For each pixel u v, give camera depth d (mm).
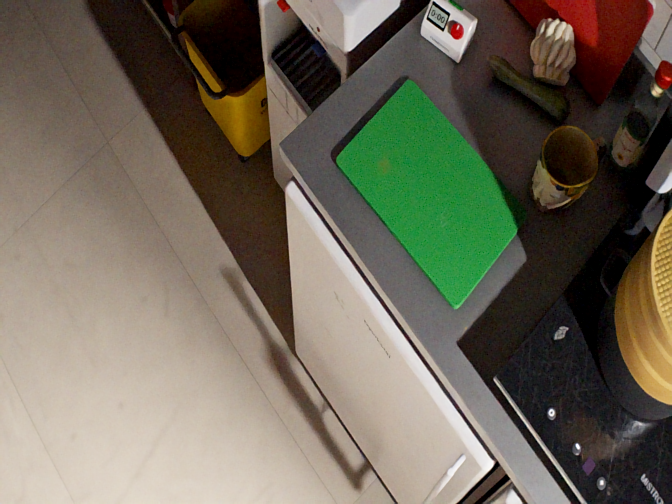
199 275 2200
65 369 2100
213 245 2231
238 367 2112
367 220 1267
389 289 1228
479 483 1569
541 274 1238
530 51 1335
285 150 1308
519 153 1312
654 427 1085
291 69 1779
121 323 2149
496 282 1233
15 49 2464
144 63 2439
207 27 2159
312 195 1292
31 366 2100
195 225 2251
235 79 2339
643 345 956
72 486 1990
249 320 2157
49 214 2259
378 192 1271
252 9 2138
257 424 2060
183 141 2343
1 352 2112
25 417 2050
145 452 2028
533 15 1386
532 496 1118
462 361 1189
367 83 1354
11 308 2157
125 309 2163
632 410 1075
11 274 2193
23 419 2048
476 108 1340
